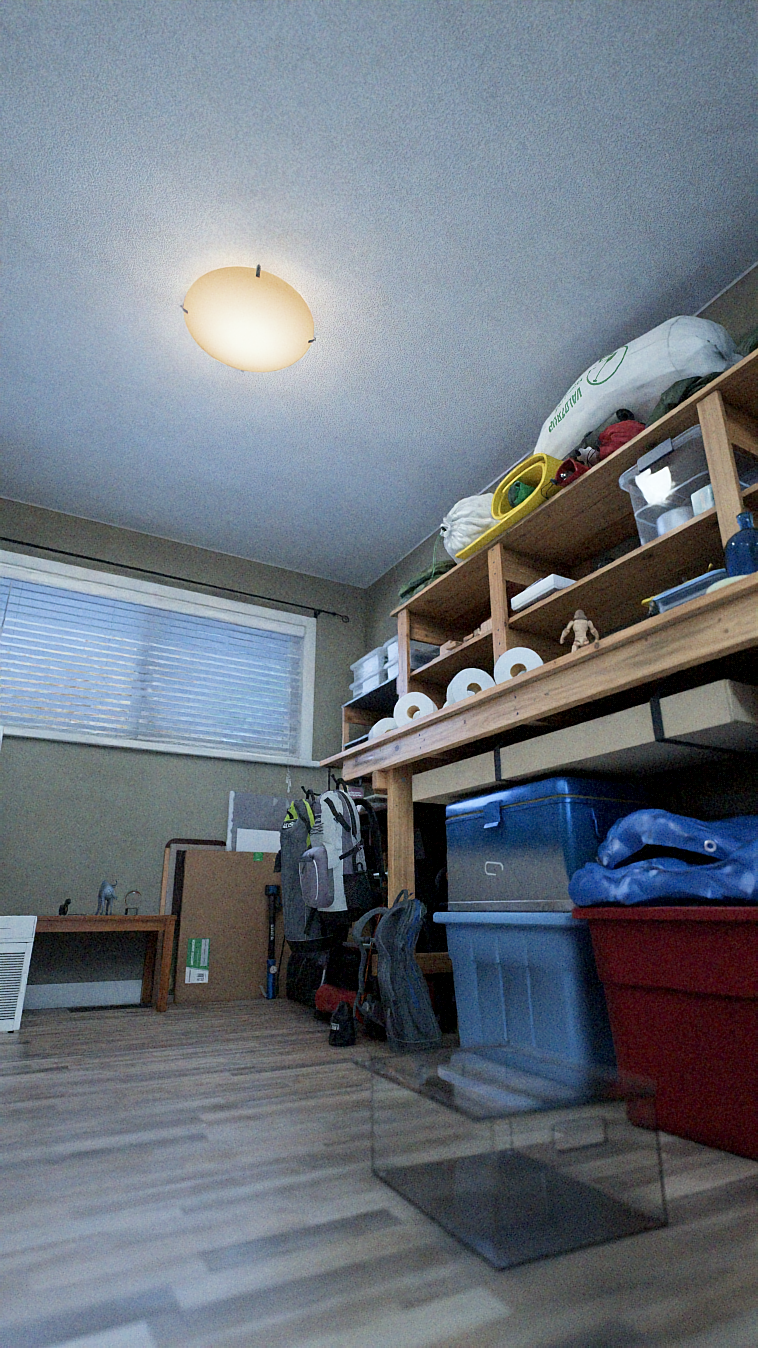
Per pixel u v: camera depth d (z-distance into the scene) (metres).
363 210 2.083
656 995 1.347
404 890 2.202
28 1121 1.377
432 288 2.343
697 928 1.278
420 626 3.173
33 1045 2.151
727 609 1.310
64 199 2.052
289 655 4.189
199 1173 1.102
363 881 2.252
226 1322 0.705
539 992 1.662
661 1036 1.328
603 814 1.735
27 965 2.433
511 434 3.061
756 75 1.751
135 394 2.824
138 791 3.434
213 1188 1.043
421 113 1.831
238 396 2.834
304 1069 1.818
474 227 2.135
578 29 1.659
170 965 2.900
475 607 3.122
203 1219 0.939
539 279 2.311
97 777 3.357
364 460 3.237
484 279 2.310
